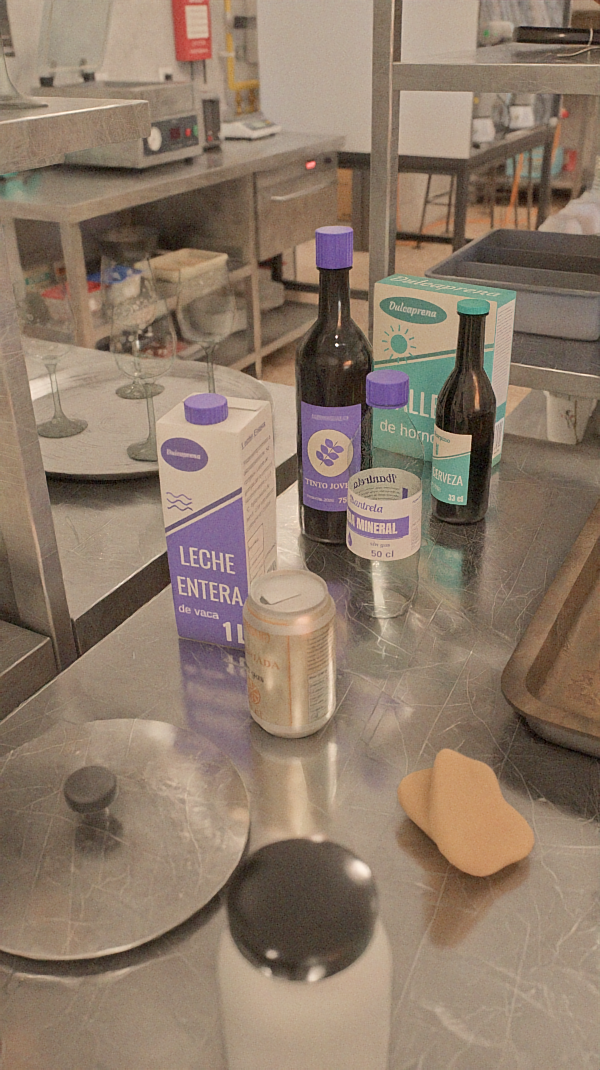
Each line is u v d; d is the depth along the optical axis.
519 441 1.138
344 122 3.830
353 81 3.736
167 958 0.529
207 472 0.704
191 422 0.694
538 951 0.528
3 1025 0.496
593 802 0.625
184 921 0.550
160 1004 0.504
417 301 1.013
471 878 0.573
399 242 5.845
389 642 0.786
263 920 0.378
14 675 0.772
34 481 0.740
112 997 0.508
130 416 1.216
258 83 4.203
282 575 0.672
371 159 1.149
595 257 1.389
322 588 0.657
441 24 3.477
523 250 1.435
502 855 0.563
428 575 0.876
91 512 0.999
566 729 0.633
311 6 3.687
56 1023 0.496
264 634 0.634
